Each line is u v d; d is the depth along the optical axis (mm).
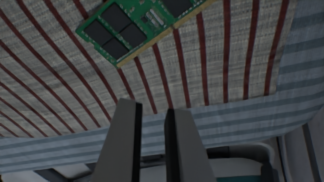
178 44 143
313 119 701
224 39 139
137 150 63
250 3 123
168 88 170
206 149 285
